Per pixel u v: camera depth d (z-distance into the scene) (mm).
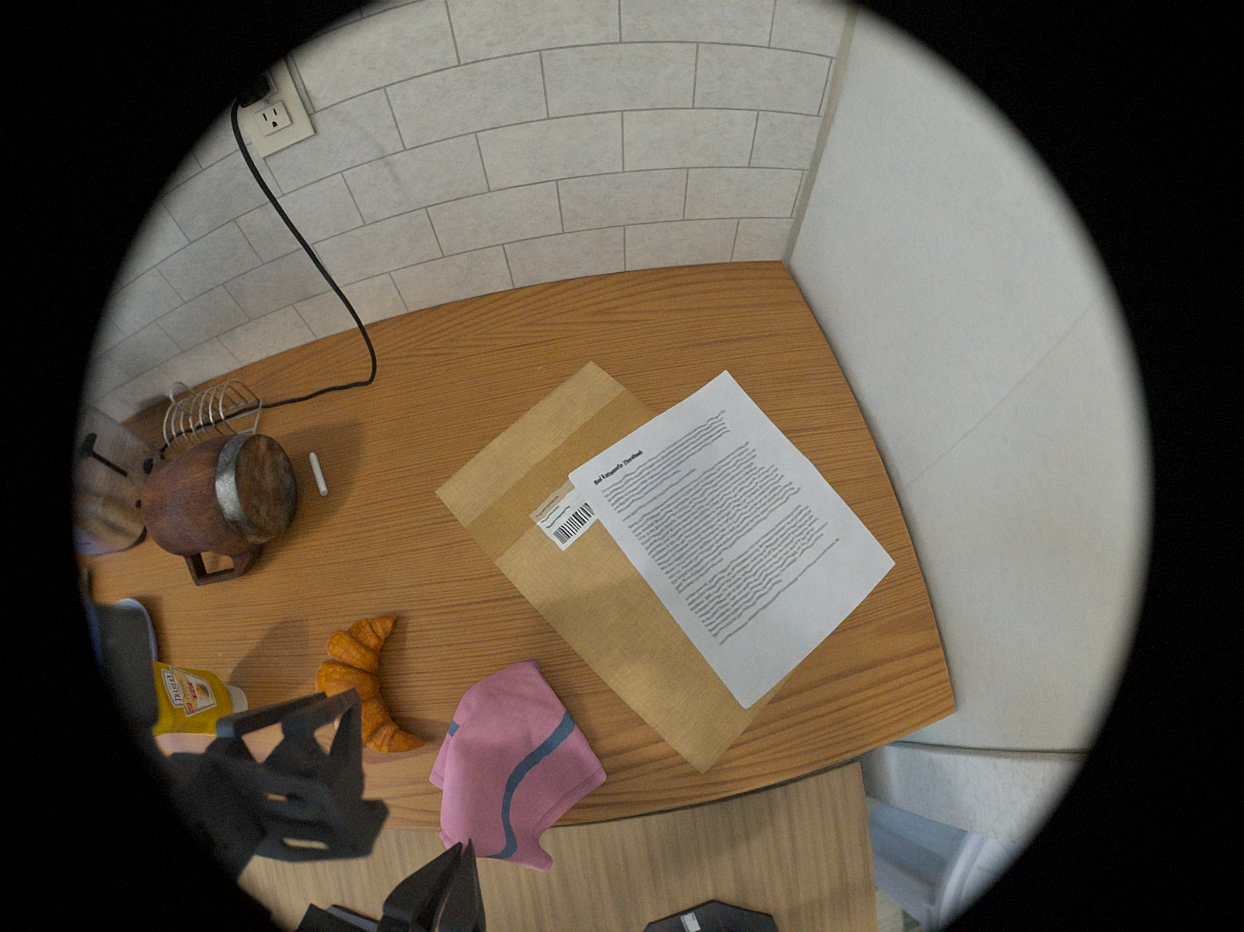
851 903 394
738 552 421
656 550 425
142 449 442
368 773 348
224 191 318
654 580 412
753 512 434
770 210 507
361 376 529
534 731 335
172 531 345
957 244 289
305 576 426
